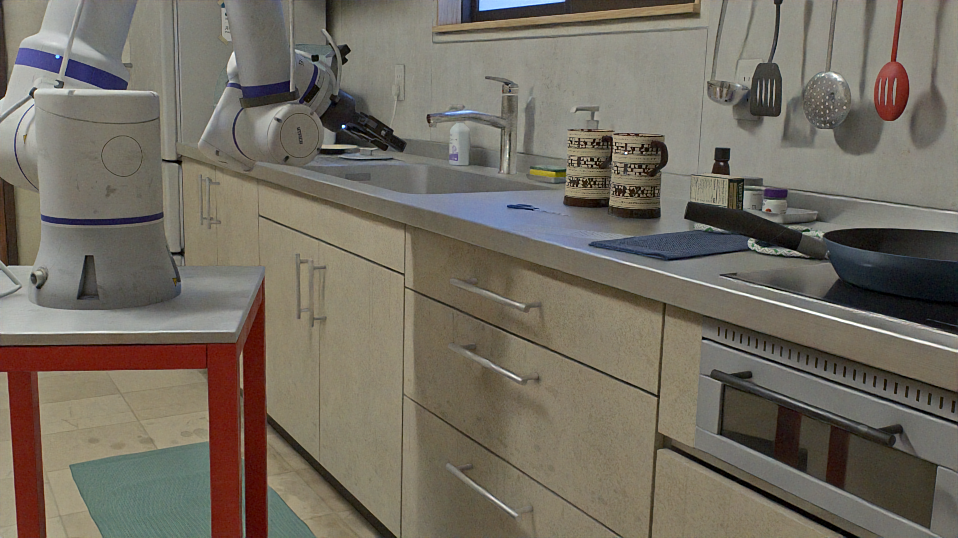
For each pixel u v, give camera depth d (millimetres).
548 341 1492
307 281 2422
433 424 1860
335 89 1665
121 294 1250
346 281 2196
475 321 1688
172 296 1318
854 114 1711
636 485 1328
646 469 1306
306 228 2401
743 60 1920
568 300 1438
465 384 1736
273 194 2607
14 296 1305
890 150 1653
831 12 1660
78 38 1389
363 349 2137
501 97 2731
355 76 3619
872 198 1690
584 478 1434
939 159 1576
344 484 2295
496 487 1664
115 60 1425
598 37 2328
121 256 1257
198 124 3538
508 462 1633
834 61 1740
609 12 2257
